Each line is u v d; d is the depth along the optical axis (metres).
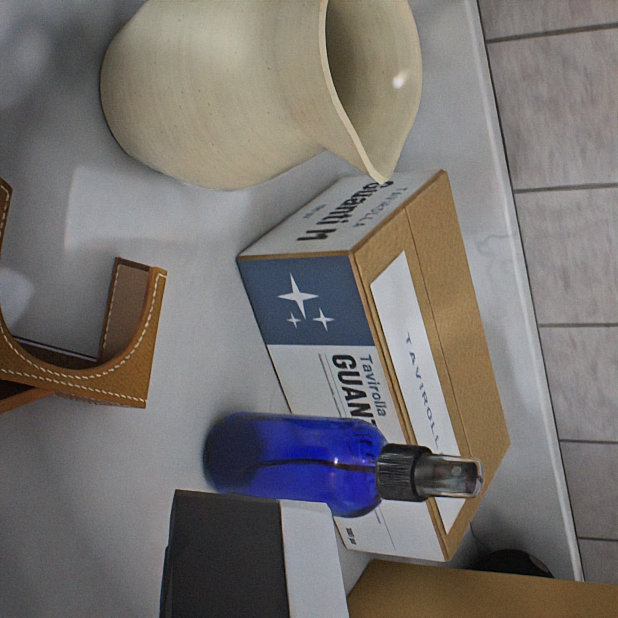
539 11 0.488
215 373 0.394
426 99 0.521
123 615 0.323
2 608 0.264
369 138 0.333
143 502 0.342
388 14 0.339
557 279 0.567
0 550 0.266
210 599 0.058
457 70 0.506
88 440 0.314
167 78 0.291
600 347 0.580
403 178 0.481
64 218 0.306
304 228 0.430
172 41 0.290
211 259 0.394
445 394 0.476
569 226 0.546
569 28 0.488
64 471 0.300
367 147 0.329
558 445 0.630
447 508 0.470
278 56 0.286
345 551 0.499
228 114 0.297
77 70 0.311
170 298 0.366
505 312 0.575
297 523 0.069
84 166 0.316
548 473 0.628
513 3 0.491
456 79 0.509
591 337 0.579
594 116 0.508
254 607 0.059
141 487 0.341
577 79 0.500
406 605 0.480
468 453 0.504
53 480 0.295
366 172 0.309
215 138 0.303
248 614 0.058
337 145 0.304
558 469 0.629
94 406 0.318
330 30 0.352
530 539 0.666
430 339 0.460
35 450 0.287
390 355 0.416
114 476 0.326
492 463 0.540
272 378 0.439
